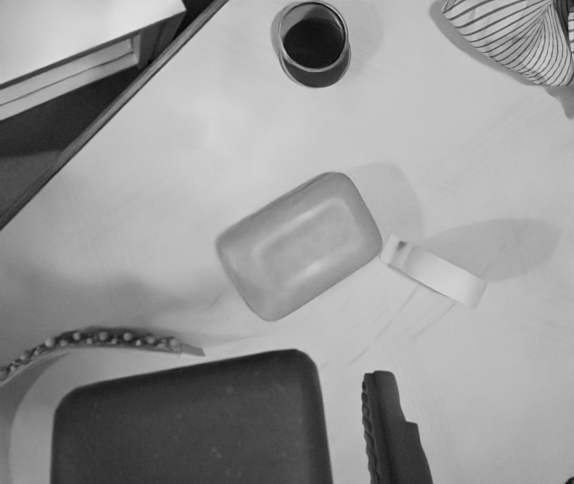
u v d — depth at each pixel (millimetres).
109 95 1042
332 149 422
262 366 60
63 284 363
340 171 425
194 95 388
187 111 387
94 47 502
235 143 398
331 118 422
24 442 358
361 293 433
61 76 882
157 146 381
